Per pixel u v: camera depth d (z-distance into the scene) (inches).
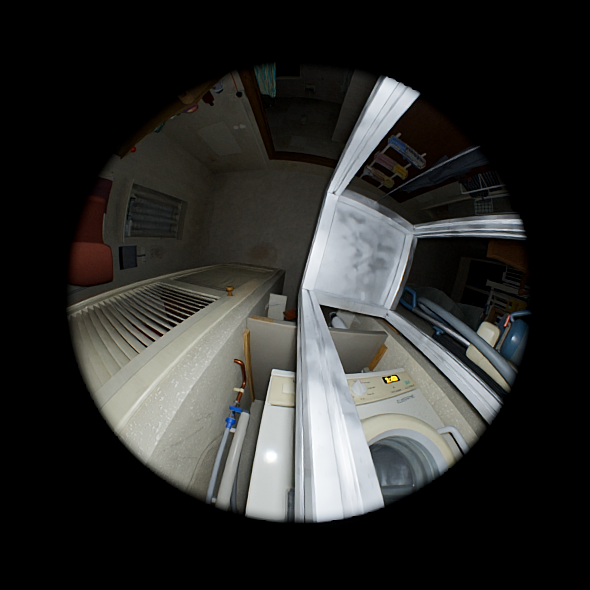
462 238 42.49
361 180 49.82
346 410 2.38
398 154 19.45
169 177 24.27
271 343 18.74
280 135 43.75
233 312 17.51
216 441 5.87
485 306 22.48
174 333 9.08
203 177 44.97
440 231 7.55
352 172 6.69
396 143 14.04
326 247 14.51
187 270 32.23
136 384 2.38
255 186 57.98
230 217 63.65
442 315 10.34
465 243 44.04
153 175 15.95
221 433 7.43
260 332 18.10
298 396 3.59
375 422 5.37
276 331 18.02
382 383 10.57
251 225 65.93
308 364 4.04
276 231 67.49
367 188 55.55
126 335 5.06
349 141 3.96
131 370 3.00
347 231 13.86
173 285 20.01
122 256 16.56
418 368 10.50
